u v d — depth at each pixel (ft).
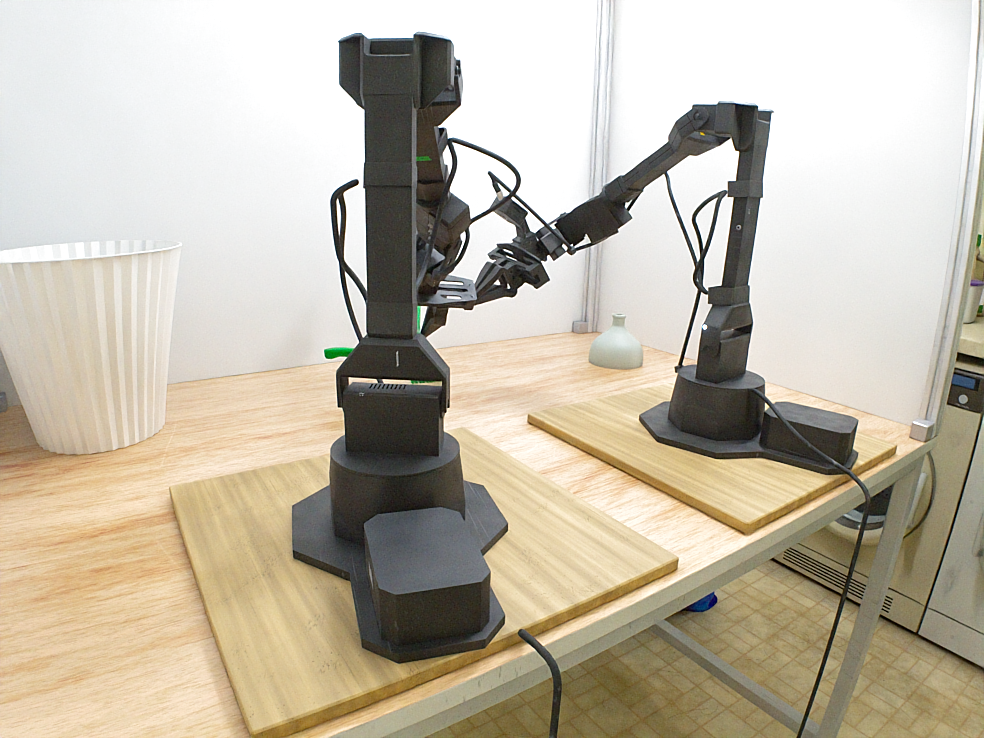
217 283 3.476
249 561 1.739
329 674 1.327
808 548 6.424
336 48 3.506
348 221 3.830
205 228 3.363
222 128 3.274
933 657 5.116
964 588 4.981
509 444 2.782
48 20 2.635
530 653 1.496
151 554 1.810
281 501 2.099
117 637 1.434
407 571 1.441
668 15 4.040
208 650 1.429
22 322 2.196
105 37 2.813
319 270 3.804
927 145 2.813
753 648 5.427
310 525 1.900
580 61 4.501
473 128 4.151
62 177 2.879
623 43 4.427
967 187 2.625
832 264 3.371
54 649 1.358
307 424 2.935
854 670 3.352
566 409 3.115
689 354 4.355
